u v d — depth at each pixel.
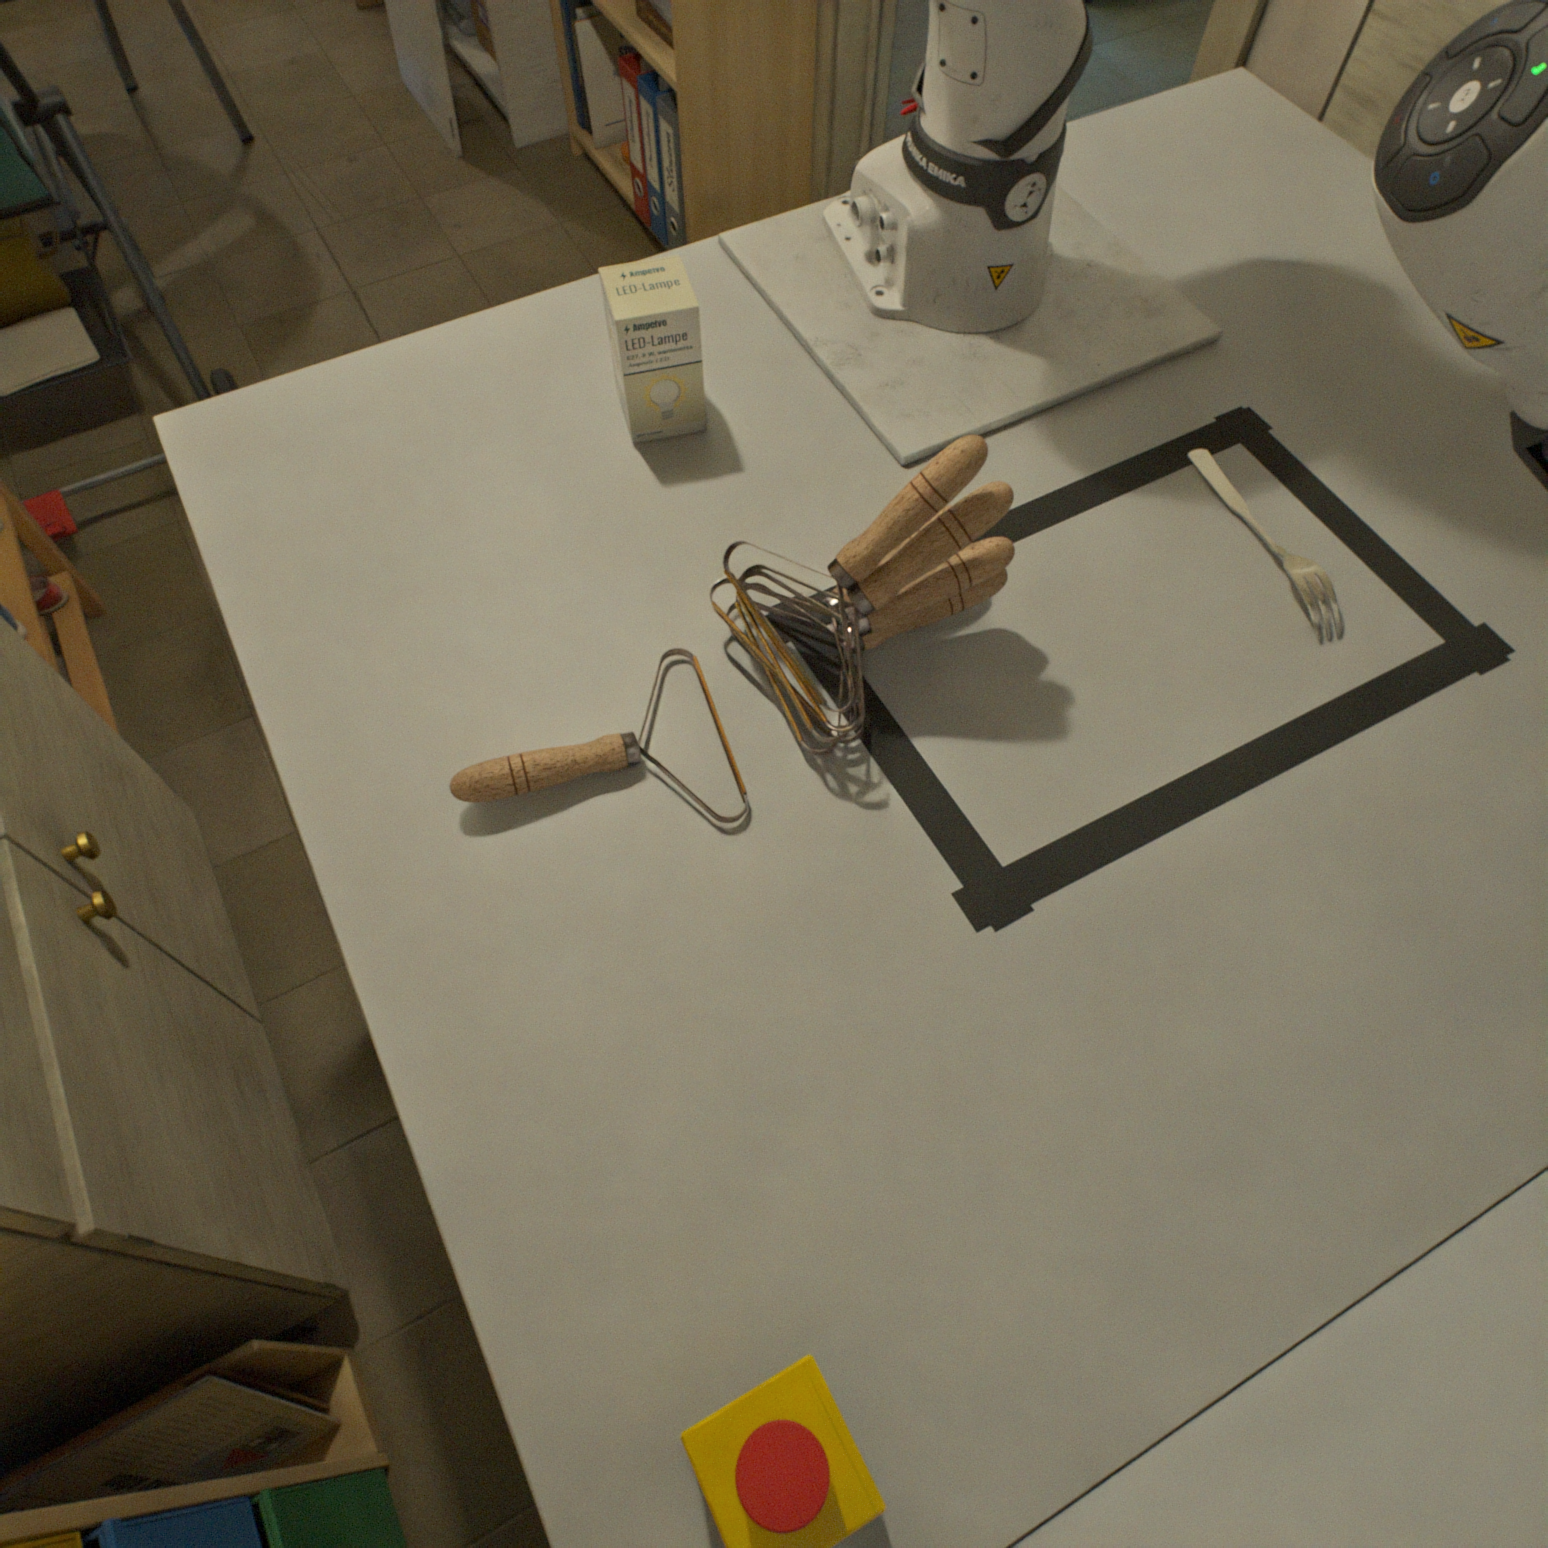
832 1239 0.569
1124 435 0.872
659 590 0.789
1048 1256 0.565
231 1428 1.115
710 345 0.924
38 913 0.958
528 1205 0.577
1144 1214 0.576
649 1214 0.575
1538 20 0.342
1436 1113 0.603
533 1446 0.522
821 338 0.915
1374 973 0.644
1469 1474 0.299
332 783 0.706
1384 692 0.747
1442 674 0.755
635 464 0.853
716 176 2.135
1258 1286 0.559
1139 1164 0.589
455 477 0.845
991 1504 0.511
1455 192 0.356
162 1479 1.118
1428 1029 0.628
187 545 1.998
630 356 0.792
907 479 0.846
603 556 0.805
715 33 1.914
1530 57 0.339
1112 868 0.678
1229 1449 0.449
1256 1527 0.353
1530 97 0.337
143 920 1.203
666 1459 0.519
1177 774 0.713
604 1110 0.602
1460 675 0.754
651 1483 0.514
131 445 2.127
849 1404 0.531
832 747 0.706
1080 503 0.834
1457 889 0.672
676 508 0.830
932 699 0.742
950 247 0.868
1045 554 0.808
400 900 0.665
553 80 2.565
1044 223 0.889
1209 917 0.662
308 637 0.766
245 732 1.793
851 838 0.688
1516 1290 0.426
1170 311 0.935
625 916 0.660
